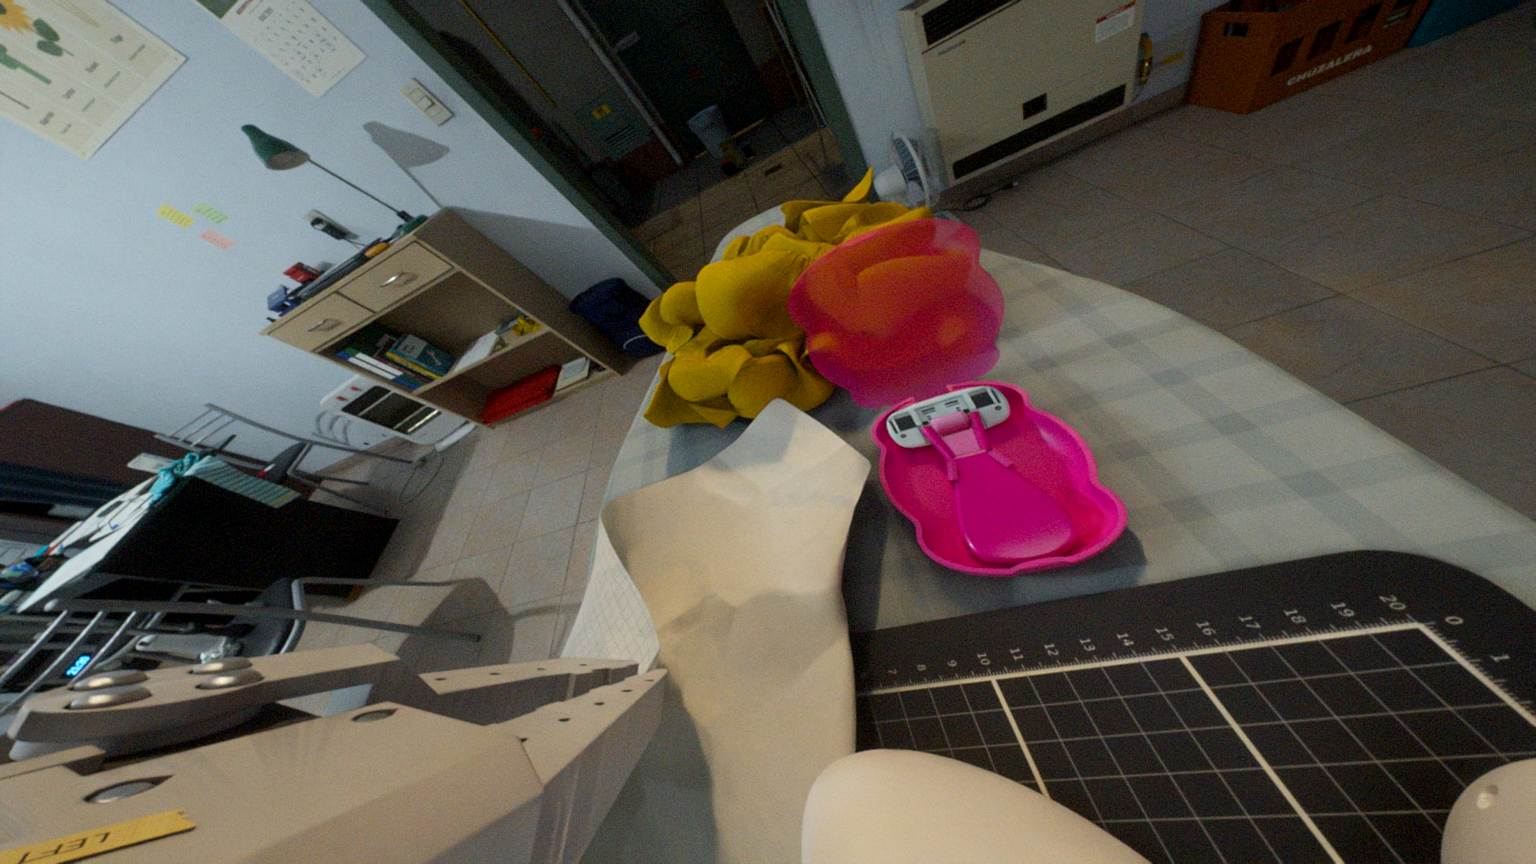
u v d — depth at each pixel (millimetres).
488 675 96
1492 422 728
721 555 203
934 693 140
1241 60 1352
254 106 1345
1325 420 143
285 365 2229
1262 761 105
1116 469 161
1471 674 100
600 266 1939
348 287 1578
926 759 102
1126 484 156
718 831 129
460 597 1612
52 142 1366
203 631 1147
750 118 4116
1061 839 78
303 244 1719
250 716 64
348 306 1644
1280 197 1176
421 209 1654
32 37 1172
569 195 1661
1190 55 1493
